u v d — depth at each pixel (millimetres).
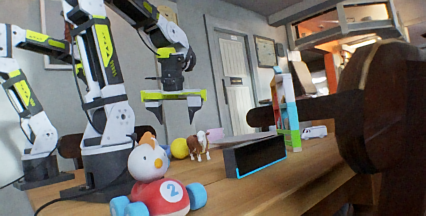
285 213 298
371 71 161
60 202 422
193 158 706
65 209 371
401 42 187
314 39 4069
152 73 2090
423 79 188
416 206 198
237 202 296
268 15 3935
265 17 3919
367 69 159
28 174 643
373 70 163
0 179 1289
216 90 2891
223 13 3192
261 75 3623
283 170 421
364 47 174
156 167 278
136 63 1997
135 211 238
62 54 775
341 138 175
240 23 3423
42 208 371
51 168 673
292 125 585
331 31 3861
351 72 169
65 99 1597
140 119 1961
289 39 4345
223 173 473
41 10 1508
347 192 612
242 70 3387
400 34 4251
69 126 1595
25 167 645
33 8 1505
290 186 326
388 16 3743
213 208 288
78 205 387
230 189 357
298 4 3570
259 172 435
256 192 324
